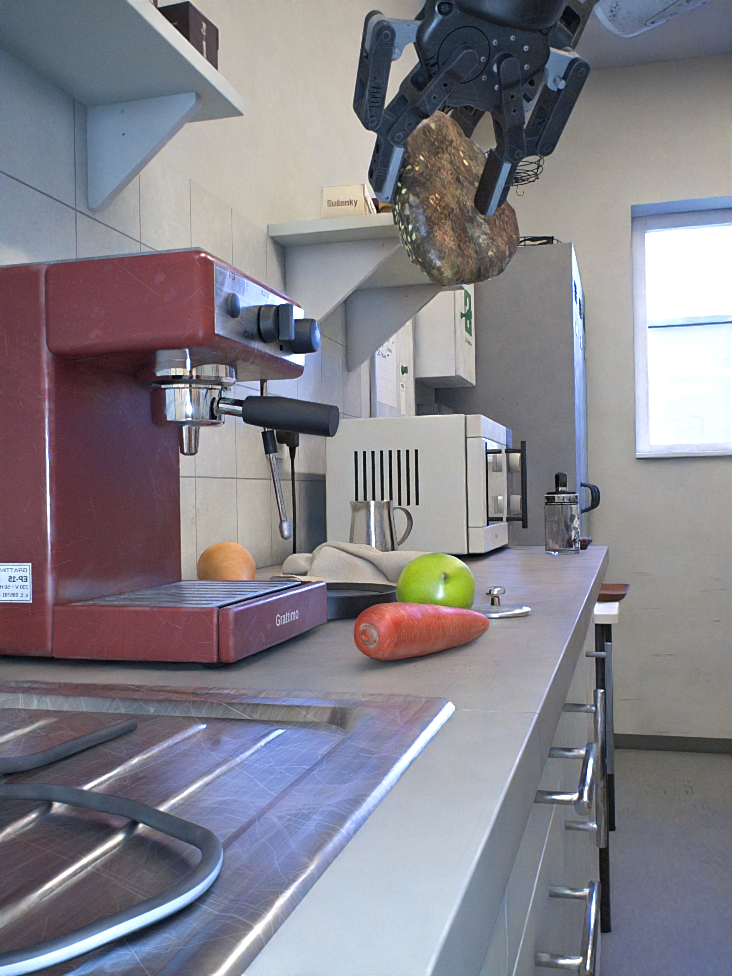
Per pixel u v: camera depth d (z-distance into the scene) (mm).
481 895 316
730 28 3517
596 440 3846
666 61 3773
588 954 719
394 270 1969
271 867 298
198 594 765
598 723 1035
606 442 3836
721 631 3723
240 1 1600
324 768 409
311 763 440
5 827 353
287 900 275
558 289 3022
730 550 3714
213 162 1483
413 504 1721
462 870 301
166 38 965
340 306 2104
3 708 570
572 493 1841
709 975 2023
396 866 306
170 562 861
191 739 488
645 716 3798
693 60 3746
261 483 1635
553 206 3889
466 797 374
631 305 3809
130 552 793
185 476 1356
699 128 3741
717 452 3702
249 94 1631
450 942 263
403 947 251
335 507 1760
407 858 312
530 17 521
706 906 2358
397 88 2701
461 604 798
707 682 3737
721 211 3880
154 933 256
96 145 1122
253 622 684
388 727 480
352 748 441
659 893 2440
